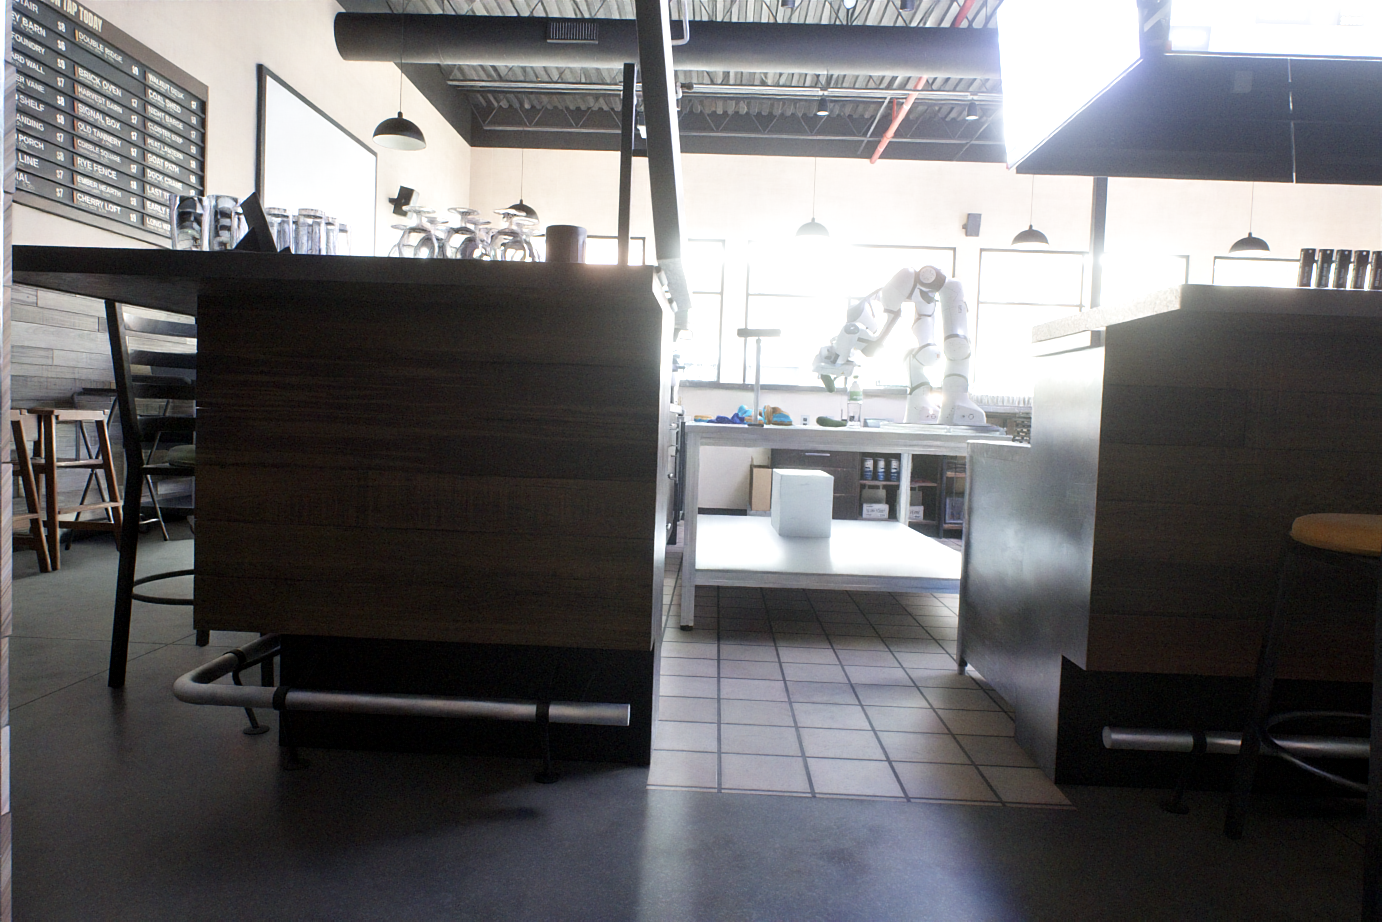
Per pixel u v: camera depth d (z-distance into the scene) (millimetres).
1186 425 1831
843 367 4022
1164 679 1982
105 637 2903
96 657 2679
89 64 4723
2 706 602
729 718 2355
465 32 7641
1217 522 1836
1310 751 1799
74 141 4626
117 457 5099
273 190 6679
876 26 7607
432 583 1889
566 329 1858
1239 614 1842
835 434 3253
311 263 1565
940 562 3648
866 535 4427
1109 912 1473
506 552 1882
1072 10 4256
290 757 1987
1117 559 1845
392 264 1561
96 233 4867
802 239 10369
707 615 3562
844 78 10435
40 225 4463
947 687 2706
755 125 11782
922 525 6308
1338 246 11633
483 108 11874
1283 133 5355
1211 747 1805
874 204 11782
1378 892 1340
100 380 4929
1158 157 5347
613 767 2002
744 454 6776
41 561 3888
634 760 2024
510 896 1455
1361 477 1825
